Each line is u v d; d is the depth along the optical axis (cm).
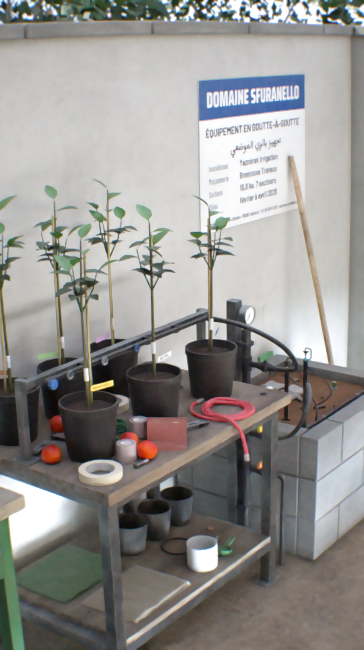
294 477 360.4
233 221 401.0
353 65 462.2
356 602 335.8
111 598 275.6
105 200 336.3
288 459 359.9
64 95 311.0
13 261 305.8
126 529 327.5
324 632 318.6
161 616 296.3
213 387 324.3
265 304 432.4
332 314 485.7
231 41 380.2
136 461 281.3
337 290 486.0
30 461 280.6
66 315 330.0
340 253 482.5
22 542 329.3
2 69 287.3
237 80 387.1
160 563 327.0
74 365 287.6
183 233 375.6
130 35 331.5
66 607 300.4
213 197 386.9
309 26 421.5
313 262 433.5
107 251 318.6
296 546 368.4
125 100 335.6
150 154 351.7
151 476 275.0
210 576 318.3
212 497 386.2
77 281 270.2
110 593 275.2
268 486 338.9
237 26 377.4
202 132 374.0
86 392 280.4
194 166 374.2
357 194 479.6
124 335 356.8
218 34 372.4
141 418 299.5
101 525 269.8
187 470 390.7
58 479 270.8
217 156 384.6
